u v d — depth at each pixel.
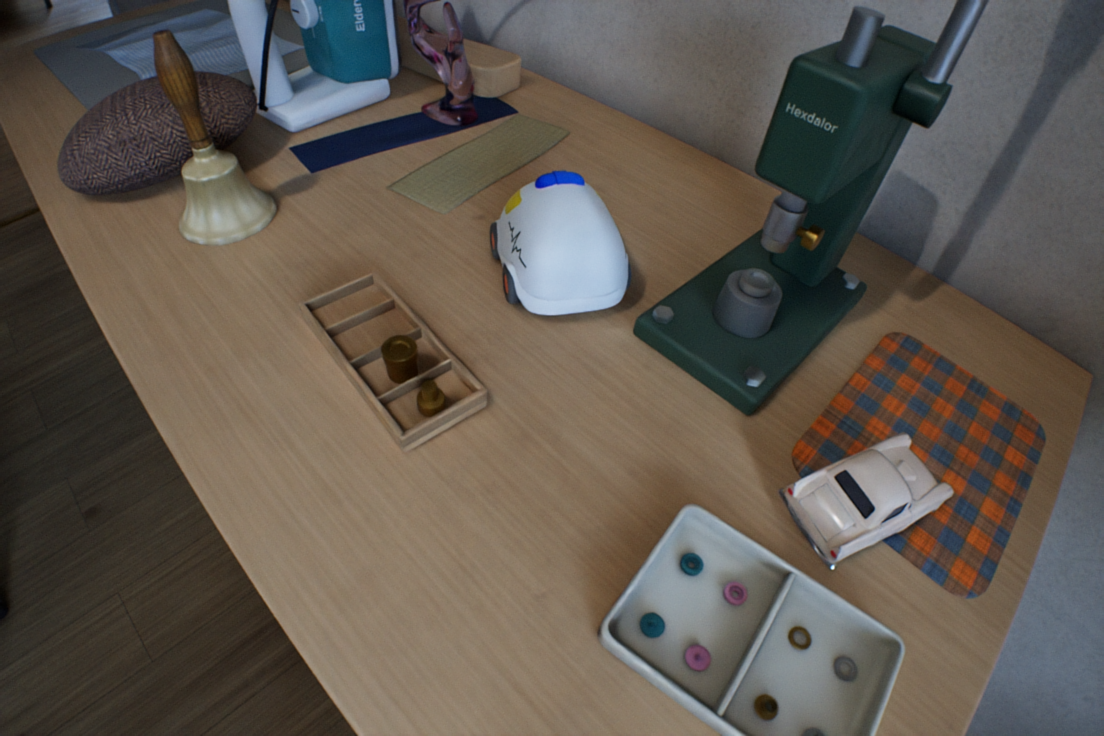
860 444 0.352
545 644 0.269
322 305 0.399
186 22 0.785
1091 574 0.488
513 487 0.323
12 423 1.329
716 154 0.586
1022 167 0.385
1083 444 0.445
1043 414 0.380
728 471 0.337
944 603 0.287
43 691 0.950
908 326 0.432
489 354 0.387
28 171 0.521
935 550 0.306
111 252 0.440
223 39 0.734
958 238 0.450
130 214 0.474
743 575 0.292
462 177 0.527
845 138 0.262
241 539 0.293
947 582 0.293
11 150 2.223
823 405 0.374
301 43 0.725
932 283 0.471
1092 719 0.552
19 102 0.630
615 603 0.268
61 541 1.145
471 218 0.487
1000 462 0.348
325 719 0.975
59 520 1.176
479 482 0.324
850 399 0.376
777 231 0.332
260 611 1.091
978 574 0.296
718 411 0.366
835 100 0.255
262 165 0.532
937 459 0.347
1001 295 0.445
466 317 0.409
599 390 0.372
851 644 0.270
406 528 0.304
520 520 0.310
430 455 0.334
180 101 0.382
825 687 0.256
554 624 0.275
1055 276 0.404
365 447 0.335
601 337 0.403
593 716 0.249
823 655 0.266
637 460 0.339
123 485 1.245
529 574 0.291
